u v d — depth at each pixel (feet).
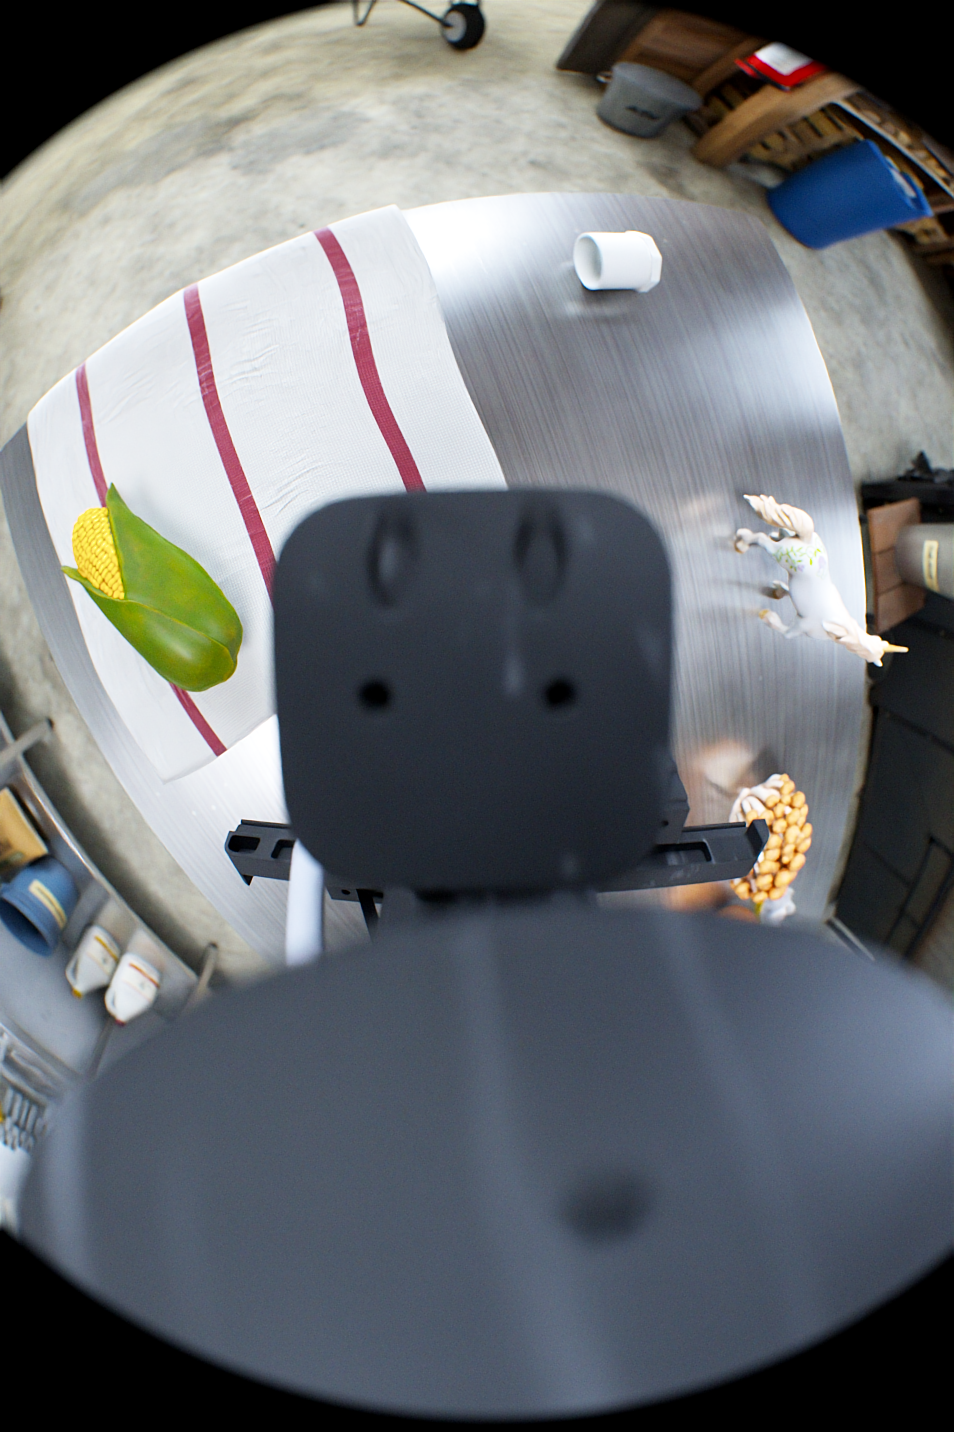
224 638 0.681
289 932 0.250
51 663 3.002
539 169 2.086
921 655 3.870
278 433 0.689
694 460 0.849
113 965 3.289
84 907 3.253
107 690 0.780
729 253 0.633
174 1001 4.057
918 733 4.208
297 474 0.728
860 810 6.110
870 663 4.401
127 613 0.569
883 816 5.241
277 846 0.414
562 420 0.779
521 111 1.588
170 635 0.610
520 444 0.786
